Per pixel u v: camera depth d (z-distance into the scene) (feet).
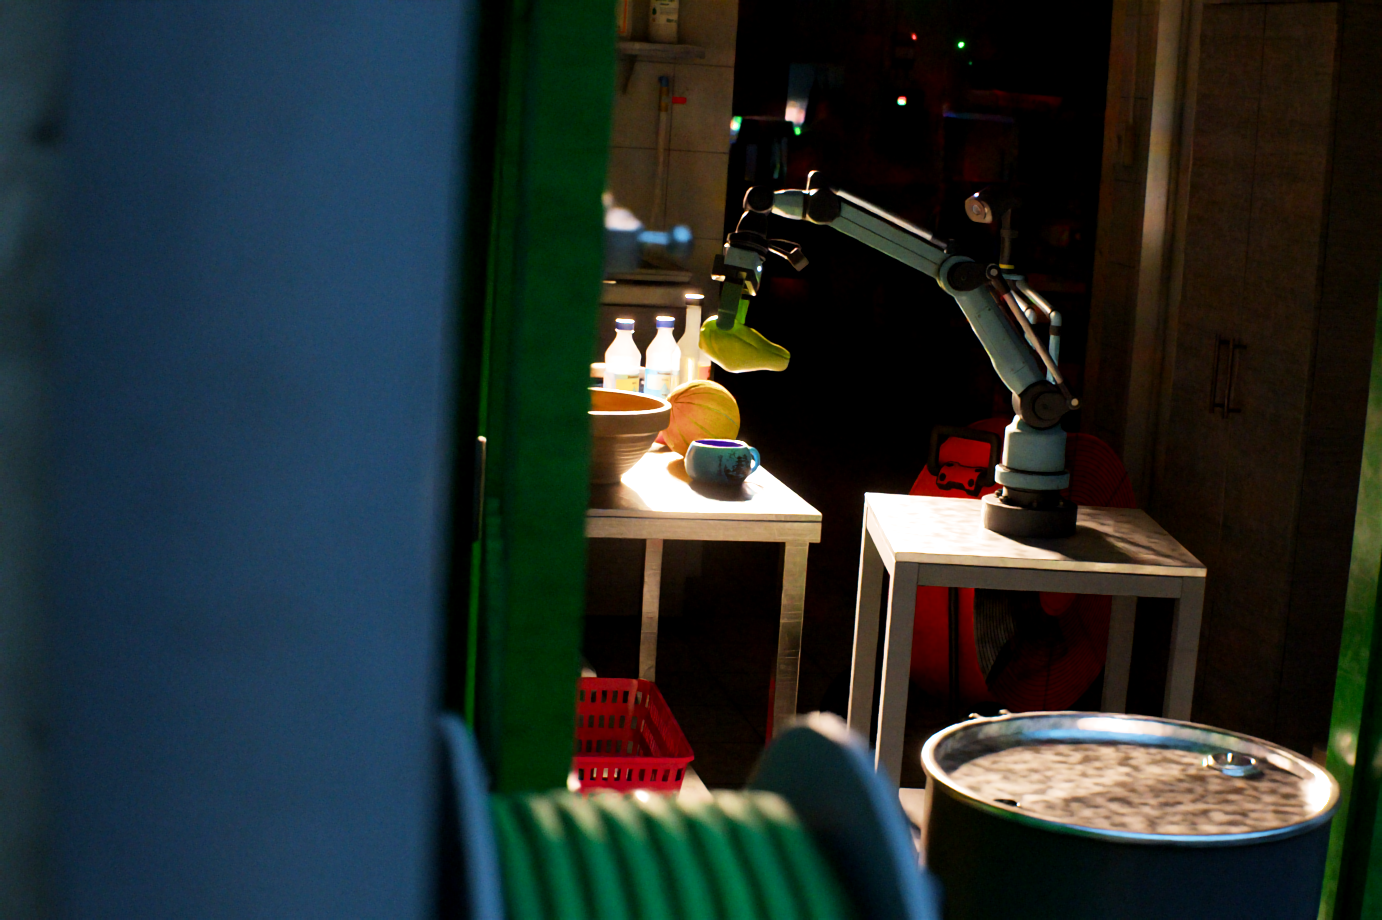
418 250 1.589
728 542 23.978
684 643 19.554
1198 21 21.213
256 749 1.562
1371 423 8.311
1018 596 16.600
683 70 21.358
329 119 1.514
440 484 1.700
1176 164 21.614
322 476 1.554
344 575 1.573
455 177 1.662
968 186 33.875
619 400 12.555
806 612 21.020
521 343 3.805
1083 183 51.322
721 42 21.393
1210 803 8.025
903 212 42.589
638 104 21.317
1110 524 12.605
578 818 2.788
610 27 3.739
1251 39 16.011
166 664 1.551
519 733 3.908
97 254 1.538
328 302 1.535
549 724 3.911
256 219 1.503
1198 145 16.901
